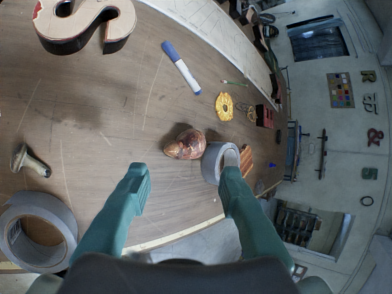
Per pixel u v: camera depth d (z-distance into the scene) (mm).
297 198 2198
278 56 2485
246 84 452
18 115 77
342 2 928
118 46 147
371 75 1014
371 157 1161
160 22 200
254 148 523
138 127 208
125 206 69
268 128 603
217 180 292
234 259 2496
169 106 245
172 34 224
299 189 2192
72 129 136
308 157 2108
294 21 1983
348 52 1268
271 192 2217
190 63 267
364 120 1254
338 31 1323
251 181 533
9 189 69
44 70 91
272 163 693
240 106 424
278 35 2388
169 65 233
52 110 112
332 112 1730
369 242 912
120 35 128
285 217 5078
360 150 1330
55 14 59
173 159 262
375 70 926
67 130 131
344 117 1554
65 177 132
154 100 222
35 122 96
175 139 261
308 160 2105
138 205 82
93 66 141
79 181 147
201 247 1592
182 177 281
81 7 78
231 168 111
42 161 107
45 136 109
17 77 65
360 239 1070
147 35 189
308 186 2060
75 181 142
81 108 142
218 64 334
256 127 526
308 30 1757
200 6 258
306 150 2145
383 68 786
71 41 91
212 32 300
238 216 77
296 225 4616
